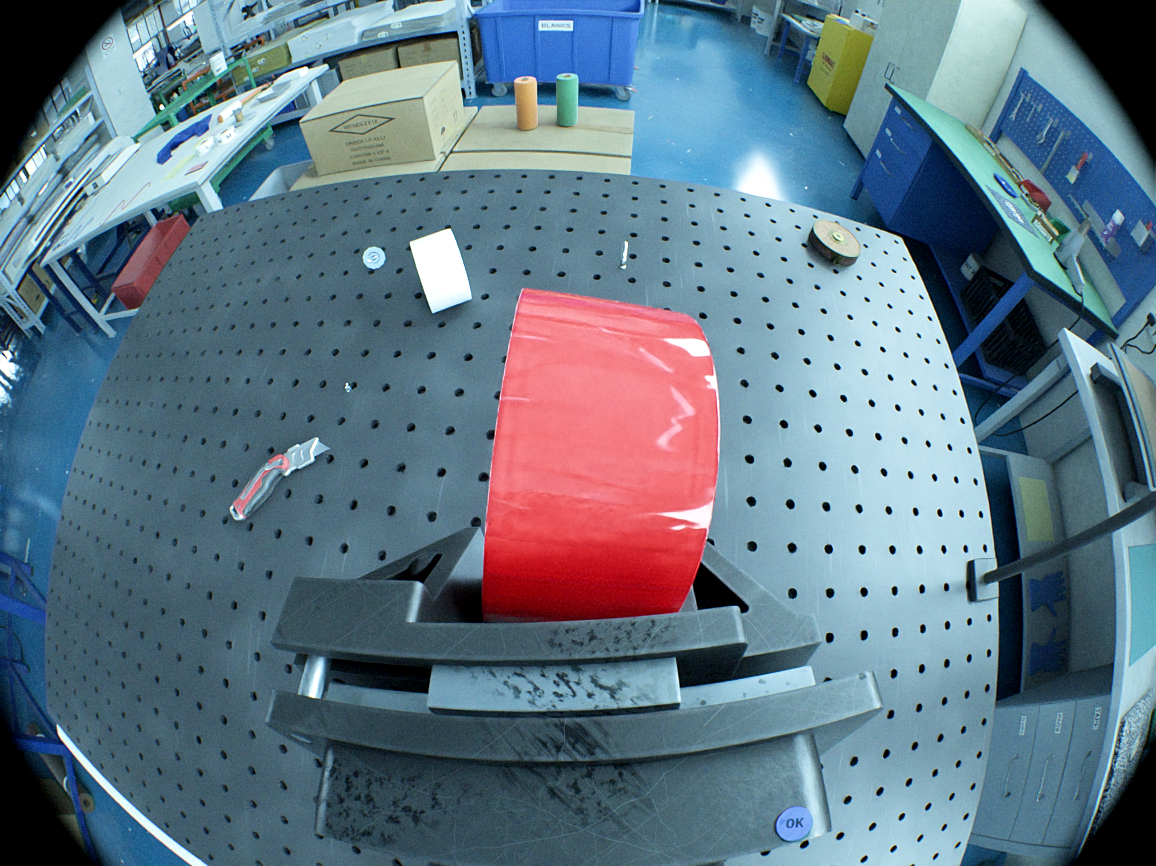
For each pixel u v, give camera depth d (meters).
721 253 0.673
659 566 0.091
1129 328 0.709
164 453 0.515
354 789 0.053
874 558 0.481
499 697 0.066
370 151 1.185
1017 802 0.512
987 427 1.133
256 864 0.286
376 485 0.508
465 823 0.050
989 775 0.694
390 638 0.072
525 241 0.672
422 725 0.060
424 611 0.080
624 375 0.092
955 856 0.280
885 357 0.605
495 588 0.092
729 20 4.039
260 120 0.992
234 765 0.349
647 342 0.097
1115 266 0.705
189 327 0.617
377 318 0.608
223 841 0.290
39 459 1.300
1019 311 1.382
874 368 0.595
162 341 0.607
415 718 0.061
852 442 0.544
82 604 0.394
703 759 0.056
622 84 2.253
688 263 0.660
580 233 0.681
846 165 2.255
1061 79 0.545
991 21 0.692
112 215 0.867
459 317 0.608
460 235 0.679
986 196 0.952
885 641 0.439
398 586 0.081
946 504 0.509
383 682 0.078
